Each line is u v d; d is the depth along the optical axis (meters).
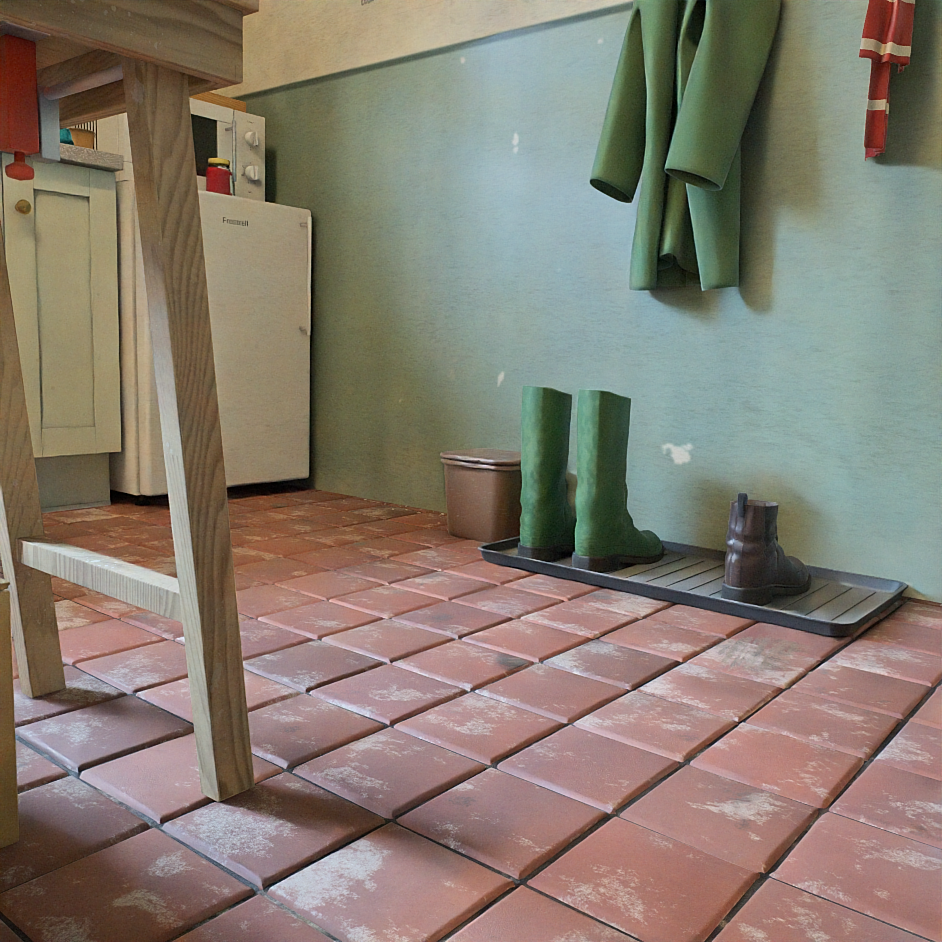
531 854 0.822
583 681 1.260
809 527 1.880
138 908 0.726
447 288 2.439
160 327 0.806
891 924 0.747
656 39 1.843
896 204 1.723
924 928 0.735
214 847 0.818
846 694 1.242
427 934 0.706
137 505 2.476
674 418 2.051
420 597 1.657
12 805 0.807
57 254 2.230
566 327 2.212
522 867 0.802
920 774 1.020
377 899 0.748
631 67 1.906
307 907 0.736
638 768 1.001
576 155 2.154
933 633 1.537
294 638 1.404
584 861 0.814
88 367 2.322
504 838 0.848
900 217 1.721
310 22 2.684
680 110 1.793
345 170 2.644
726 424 1.975
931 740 1.101
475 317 2.387
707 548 2.017
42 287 2.210
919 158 1.692
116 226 2.366
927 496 1.733
